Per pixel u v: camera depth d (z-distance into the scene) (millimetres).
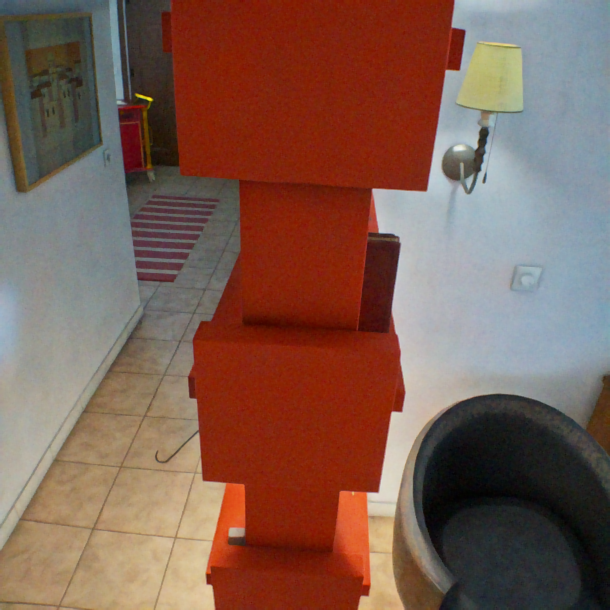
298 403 683
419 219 1601
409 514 1473
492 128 1464
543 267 1661
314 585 871
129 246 3220
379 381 661
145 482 2319
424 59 482
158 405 2760
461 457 1761
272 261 636
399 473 2119
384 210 1591
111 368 3007
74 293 2538
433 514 1738
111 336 3033
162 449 2495
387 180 537
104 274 2878
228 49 484
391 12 464
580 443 1657
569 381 1870
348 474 741
